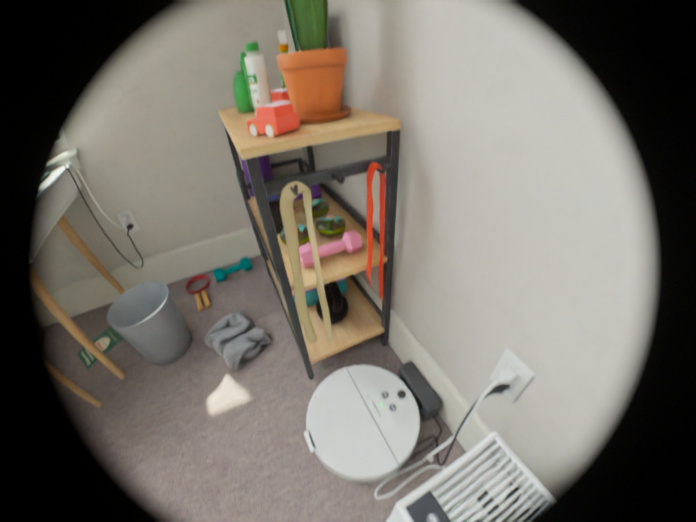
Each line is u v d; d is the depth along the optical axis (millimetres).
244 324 1092
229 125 656
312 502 680
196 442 812
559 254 360
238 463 764
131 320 1030
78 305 1269
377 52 575
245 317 1225
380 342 1077
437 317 713
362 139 776
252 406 906
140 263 1317
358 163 579
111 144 1000
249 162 485
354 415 783
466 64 390
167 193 1213
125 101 940
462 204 508
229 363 976
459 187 501
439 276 648
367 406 803
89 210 1089
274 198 898
